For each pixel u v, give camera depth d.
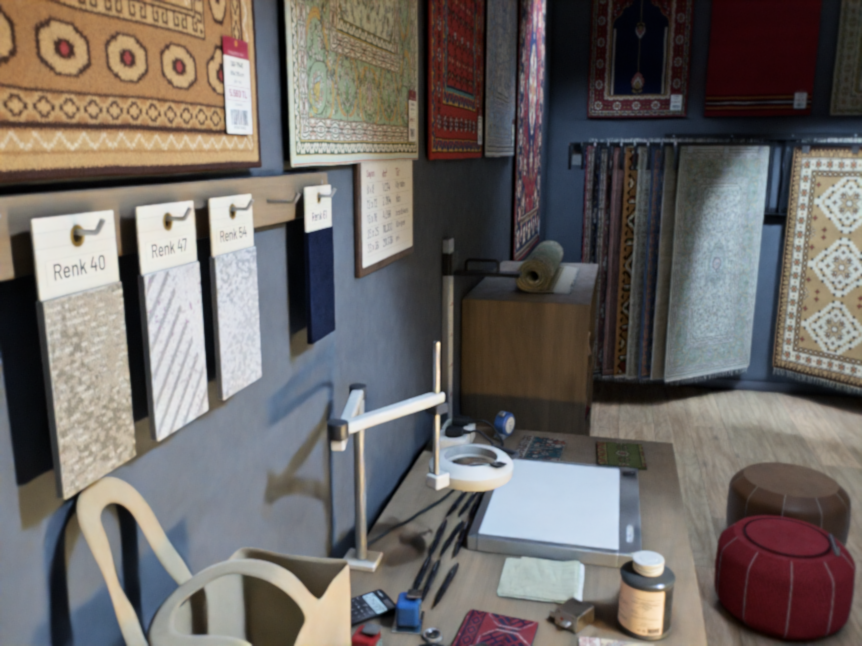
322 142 1.342
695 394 5.513
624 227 4.978
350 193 1.555
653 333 5.063
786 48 5.080
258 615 1.000
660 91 5.315
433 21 2.051
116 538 0.864
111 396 0.770
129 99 0.808
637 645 1.260
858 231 4.838
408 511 1.740
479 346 2.750
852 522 3.615
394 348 1.930
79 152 0.738
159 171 0.870
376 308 1.766
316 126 1.312
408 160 1.918
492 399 2.779
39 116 0.683
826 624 2.681
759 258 5.406
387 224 1.772
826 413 5.113
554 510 1.679
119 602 0.768
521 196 4.059
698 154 4.865
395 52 1.739
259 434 1.206
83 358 0.726
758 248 5.289
